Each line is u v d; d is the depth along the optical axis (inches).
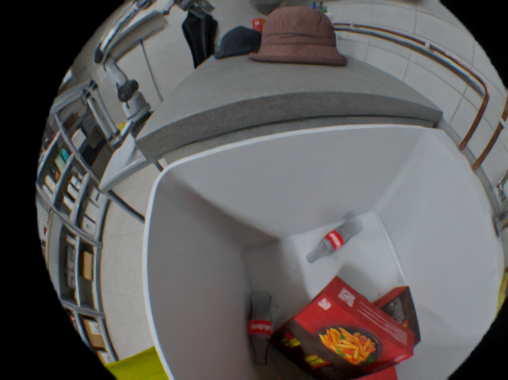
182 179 6.57
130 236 36.38
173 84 48.98
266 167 7.69
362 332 5.32
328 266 14.48
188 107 5.76
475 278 3.23
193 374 2.07
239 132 7.29
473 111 4.02
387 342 4.23
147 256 3.67
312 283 13.62
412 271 11.42
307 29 7.62
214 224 10.16
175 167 5.93
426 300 8.47
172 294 4.09
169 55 35.94
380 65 13.38
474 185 4.92
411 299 9.29
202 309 5.46
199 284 6.28
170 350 2.20
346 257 14.85
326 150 7.79
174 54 36.84
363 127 7.04
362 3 7.35
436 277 7.97
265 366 7.58
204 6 6.95
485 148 3.66
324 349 6.38
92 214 30.71
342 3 10.14
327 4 12.83
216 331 5.44
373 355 4.40
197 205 8.18
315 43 8.72
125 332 15.35
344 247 15.47
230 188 8.16
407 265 12.28
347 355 5.38
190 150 7.14
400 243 13.55
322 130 6.73
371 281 13.10
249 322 9.34
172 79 46.65
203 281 6.76
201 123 5.81
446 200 7.58
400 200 13.21
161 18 16.77
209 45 40.19
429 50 5.02
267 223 12.54
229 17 31.57
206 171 6.76
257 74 7.88
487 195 4.49
